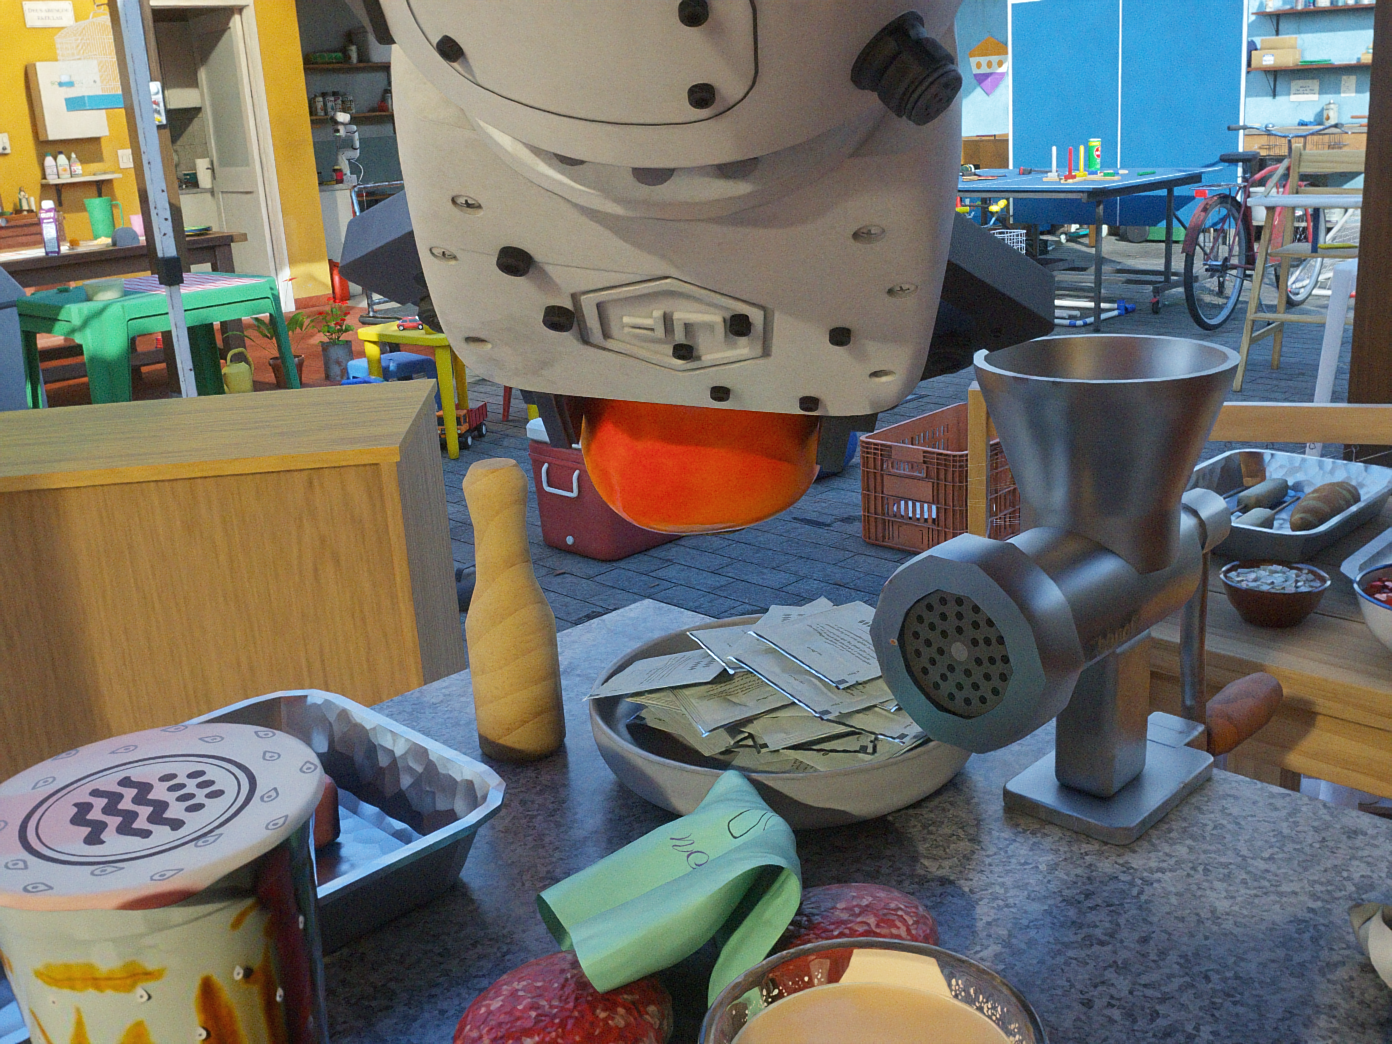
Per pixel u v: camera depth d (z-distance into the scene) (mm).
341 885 554
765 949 492
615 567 3859
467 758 659
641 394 292
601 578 3778
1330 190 5502
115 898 360
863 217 218
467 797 645
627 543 3916
